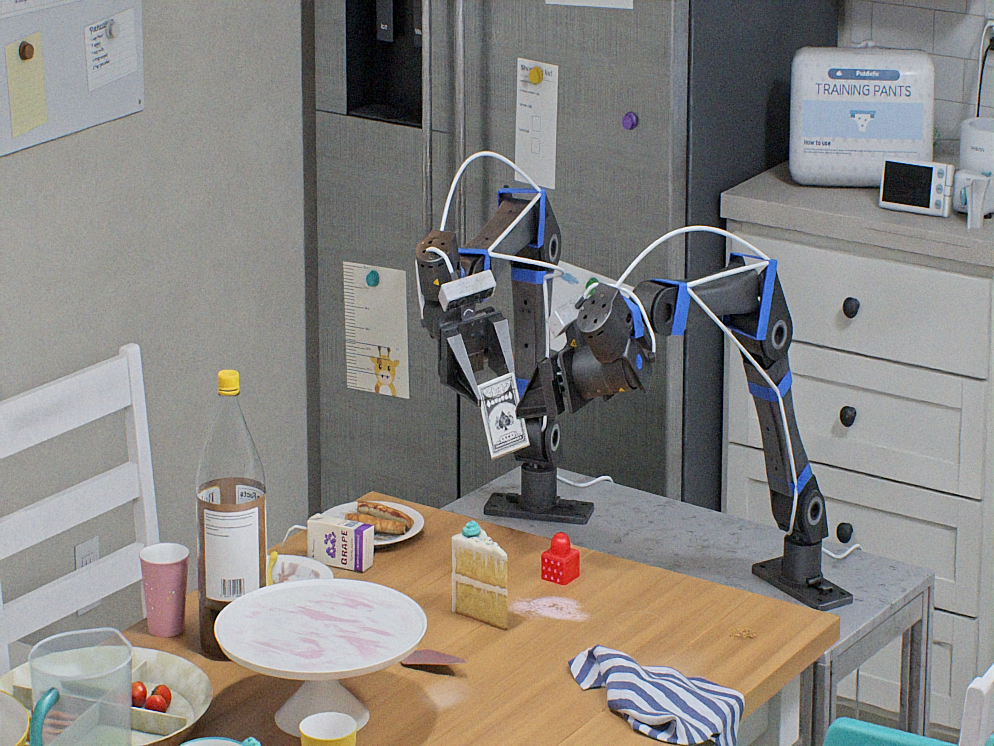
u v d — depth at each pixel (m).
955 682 5.491
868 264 5.437
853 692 5.630
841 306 5.488
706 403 5.672
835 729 3.930
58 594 4.534
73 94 5.301
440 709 3.834
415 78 5.863
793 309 5.552
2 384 5.240
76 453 5.449
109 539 5.568
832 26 5.981
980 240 5.281
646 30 5.403
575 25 5.495
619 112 5.472
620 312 4.049
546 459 4.725
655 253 5.483
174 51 5.567
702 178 5.542
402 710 3.831
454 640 4.049
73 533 5.469
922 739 3.872
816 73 5.554
